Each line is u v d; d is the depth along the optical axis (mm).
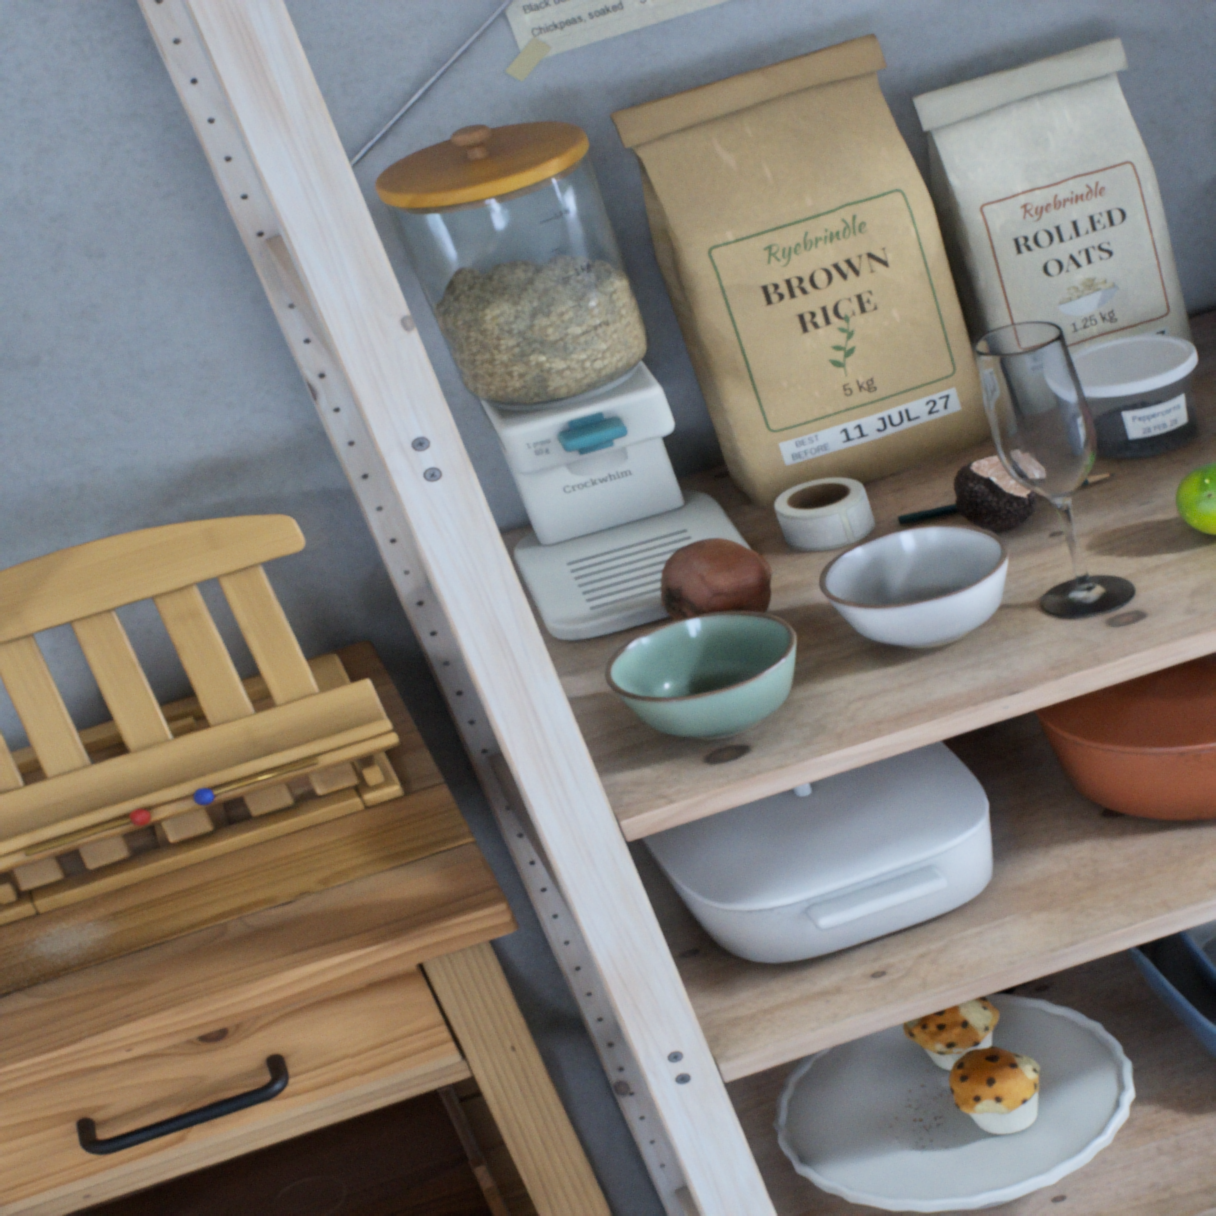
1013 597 1752
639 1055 1693
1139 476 1872
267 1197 2041
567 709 1563
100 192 1872
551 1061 2318
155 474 1978
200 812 1809
